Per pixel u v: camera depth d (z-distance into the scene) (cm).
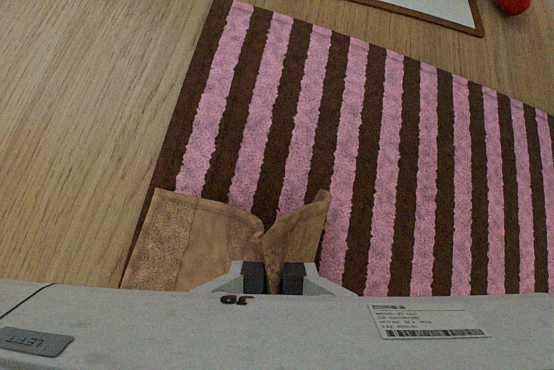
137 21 28.7
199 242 22.9
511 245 29.9
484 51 37.5
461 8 38.2
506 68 37.5
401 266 26.9
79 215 23.2
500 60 37.7
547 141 35.1
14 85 24.7
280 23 31.4
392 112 31.1
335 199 27.3
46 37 26.5
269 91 28.9
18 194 22.7
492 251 29.2
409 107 31.7
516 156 33.2
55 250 22.2
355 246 26.5
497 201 30.9
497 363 6.5
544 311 8.4
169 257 23.0
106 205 23.8
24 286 9.0
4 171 22.8
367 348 7.1
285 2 32.8
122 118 25.9
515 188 31.9
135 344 7.0
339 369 6.5
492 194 31.0
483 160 31.9
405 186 29.1
